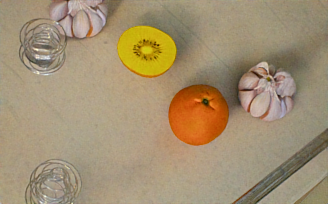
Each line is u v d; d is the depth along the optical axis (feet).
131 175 2.431
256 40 2.761
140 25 2.692
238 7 2.812
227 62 2.694
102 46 2.623
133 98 2.556
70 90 2.524
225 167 2.509
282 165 2.311
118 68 2.597
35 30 2.599
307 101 2.687
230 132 2.571
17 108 2.457
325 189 3.612
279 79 2.584
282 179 2.289
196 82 2.632
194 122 2.400
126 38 2.543
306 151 2.341
